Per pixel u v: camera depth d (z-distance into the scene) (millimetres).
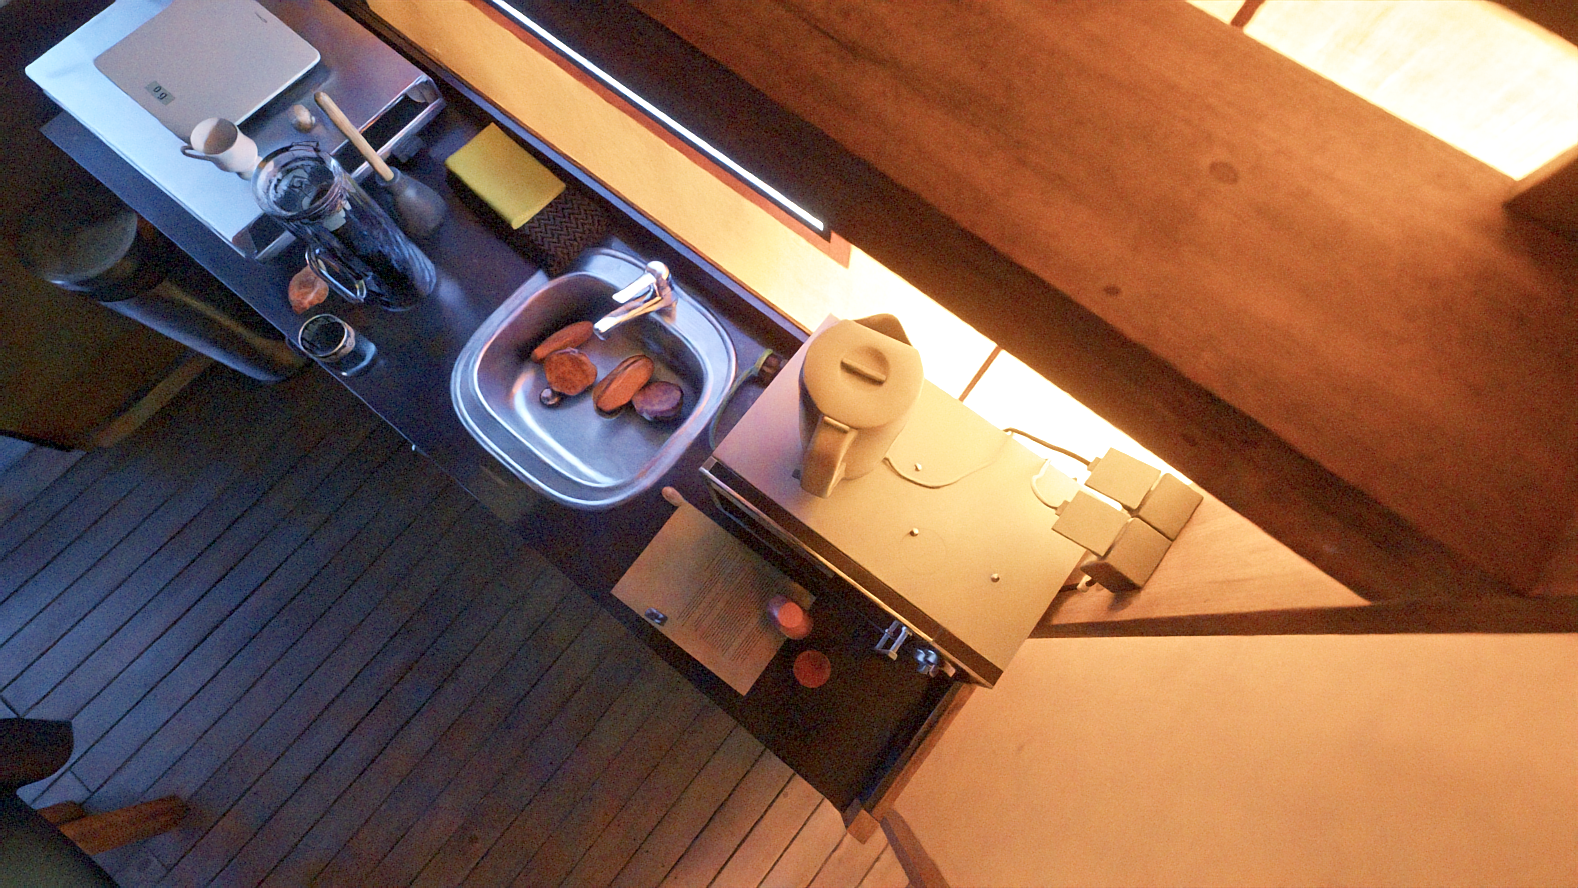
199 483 2172
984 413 1208
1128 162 388
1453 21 414
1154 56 406
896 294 1077
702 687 1131
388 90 1297
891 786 1026
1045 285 371
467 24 1326
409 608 2076
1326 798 562
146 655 2043
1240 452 375
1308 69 403
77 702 2012
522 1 505
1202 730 756
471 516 2147
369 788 1952
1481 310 365
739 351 1279
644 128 1183
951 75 403
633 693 2017
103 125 1274
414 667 2034
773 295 1407
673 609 1161
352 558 2114
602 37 471
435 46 1541
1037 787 1003
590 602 2082
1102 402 427
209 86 1267
